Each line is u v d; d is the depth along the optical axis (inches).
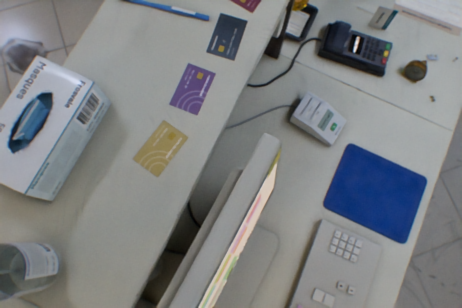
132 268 22.93
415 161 39.13
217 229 20.32
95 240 23.25
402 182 38.38
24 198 23.71
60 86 21.96
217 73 26.23
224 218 20.47
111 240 23.28
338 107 40.28
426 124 40.16
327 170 38.57
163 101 25.59
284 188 37.97
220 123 25.36
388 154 39.21
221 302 34.58
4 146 21.00
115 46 26.45
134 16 27.07
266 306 35.22
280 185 38.03
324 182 38.26
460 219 67.16
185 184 24.28
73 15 74.23
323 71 41.24
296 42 41.98
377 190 38.09
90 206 23.74
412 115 40.36
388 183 38.31
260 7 27.61
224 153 38.62
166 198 24.02
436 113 40.51
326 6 43.22
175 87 25.87
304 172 38.44
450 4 43.82
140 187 24.13
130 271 22.88
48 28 73.36
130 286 22.68
